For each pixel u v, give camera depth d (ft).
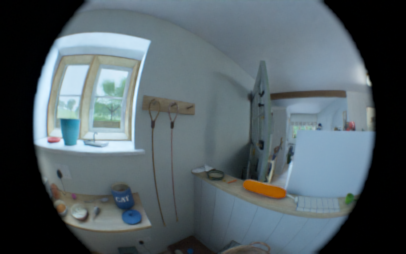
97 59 1.496
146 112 1.855
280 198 1.155
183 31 2.268
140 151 1.676
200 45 2.726
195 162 2.701
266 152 2.242
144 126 1.834
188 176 2.543
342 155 0.633
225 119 3.551
